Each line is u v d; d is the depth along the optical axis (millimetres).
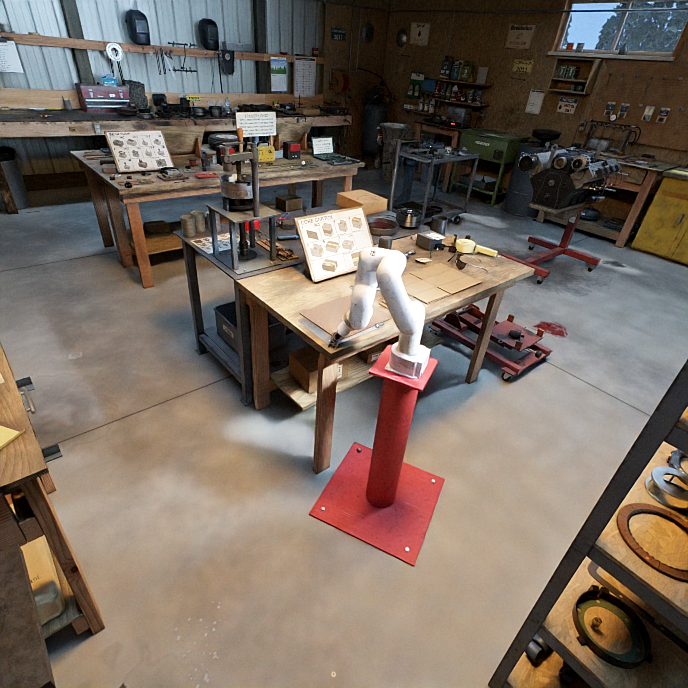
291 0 6648
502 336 3136
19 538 1251
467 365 3196
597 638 1279
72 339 3128
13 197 5016
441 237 2660
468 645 1693
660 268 4989
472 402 2859
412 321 1489
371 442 2507
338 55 7352
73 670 1554
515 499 2257
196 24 6005
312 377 2433
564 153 4045
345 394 2836
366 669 1606
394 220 3102
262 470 2293
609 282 4587
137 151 3633
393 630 1715
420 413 2737
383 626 1724
